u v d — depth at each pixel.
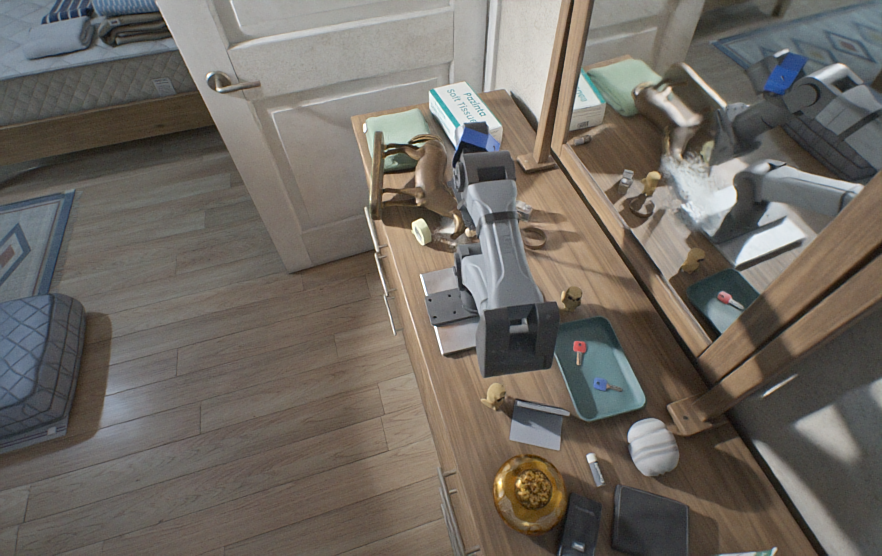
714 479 0.718
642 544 0.649
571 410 0.786
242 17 1.162
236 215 2.216
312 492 1.475
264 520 1.424
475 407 0.789
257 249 2.087
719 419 0.761
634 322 0.892
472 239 1.018
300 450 1.555
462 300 0.880
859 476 0.586
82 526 1.405
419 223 0.973
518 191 1.111
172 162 2.451
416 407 1.650
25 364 1.519
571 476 0.722
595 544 0.643
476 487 0.712
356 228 1.931
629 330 0.881
